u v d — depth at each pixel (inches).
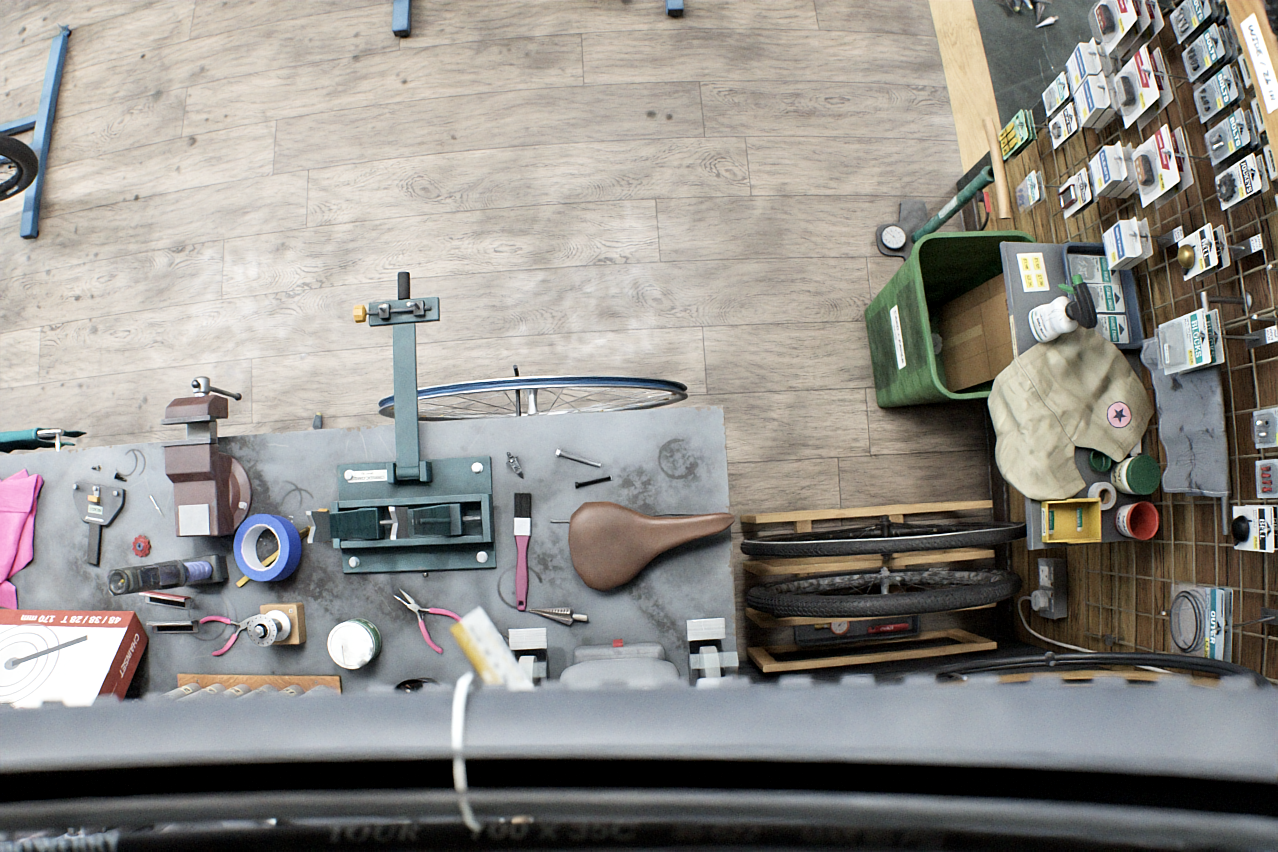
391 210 98.14
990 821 10.71
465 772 14.66
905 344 82.27
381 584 60.47
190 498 57.21
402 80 98.79
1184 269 49.82
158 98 98.80
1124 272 61.53
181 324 97.62
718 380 97.44
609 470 60.80
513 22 99.10
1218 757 8.44
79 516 60.59
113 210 98.21
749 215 98.17
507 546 60.59
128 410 97.22
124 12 99.39
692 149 98.46
